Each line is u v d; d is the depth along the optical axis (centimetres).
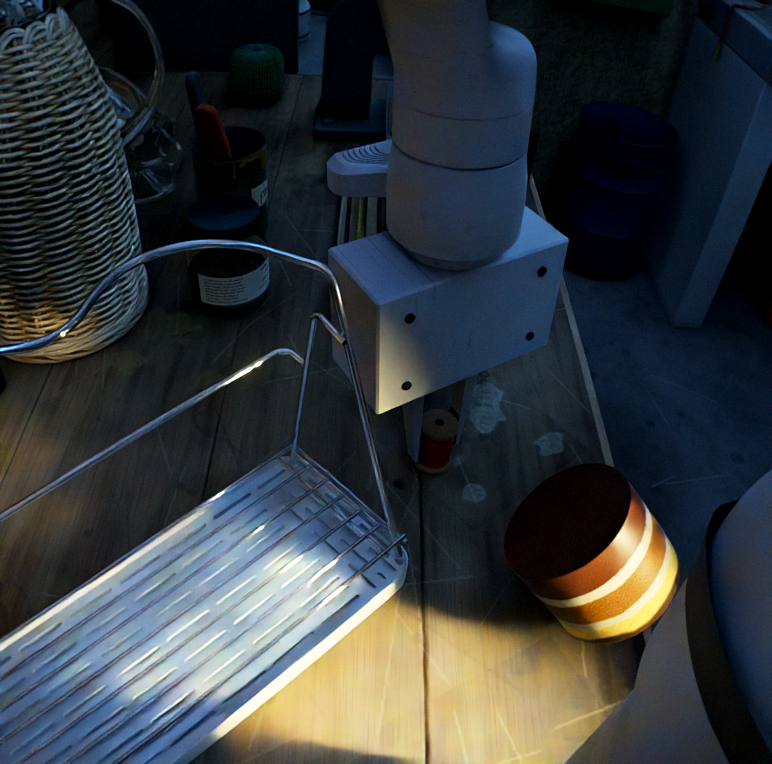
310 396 58.7
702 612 17.3
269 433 55.7
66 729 34.8
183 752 36.5
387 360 40.3
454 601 46.7
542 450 56.3
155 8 97.6
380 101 96.1
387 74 107.6
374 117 92.3
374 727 40.5
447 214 35.6
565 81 212.1
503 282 41.0
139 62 103.7
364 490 52.6
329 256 40.6
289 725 40.2
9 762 35.2
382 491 43.2
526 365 63.0
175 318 64.2
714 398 192.9
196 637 41.9
